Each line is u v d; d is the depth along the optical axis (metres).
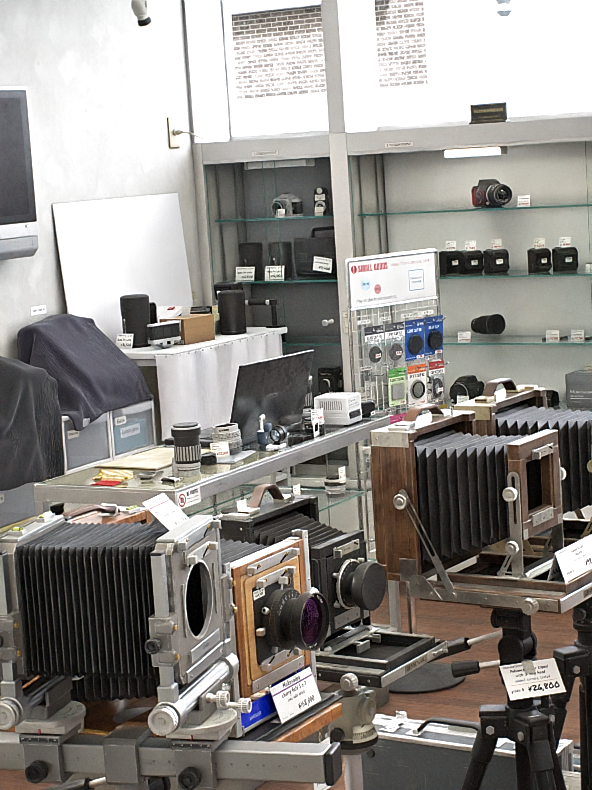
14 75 6.158
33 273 6.262
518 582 2.840
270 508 2.776
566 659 3.152
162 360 6.249
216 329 6.793
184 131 6.986
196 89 7.137
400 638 2.762
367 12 6.926
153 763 2.019
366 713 2.724
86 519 2.420
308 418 5.245
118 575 1.944
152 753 2.018
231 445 4.900
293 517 2.813
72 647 1.971
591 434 3.058
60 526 2.085
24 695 1.985
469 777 2.985
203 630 2.011
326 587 2.682
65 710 2.065
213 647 2.034
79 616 1.967
